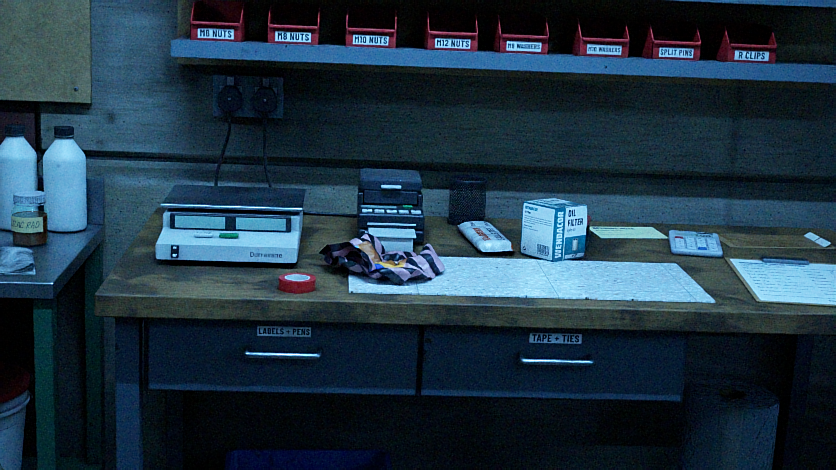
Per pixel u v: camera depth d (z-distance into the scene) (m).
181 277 2.124
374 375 2.105
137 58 2.611
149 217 2.689
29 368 2.749
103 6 2.583
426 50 2.445
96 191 2.645
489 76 2.664
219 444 2.816
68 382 2.762
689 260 2.413
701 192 2.749
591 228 2.655
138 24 2.596
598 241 2.540
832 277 2.318
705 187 2.747
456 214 2.619
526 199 2.729
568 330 2.107
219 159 2.612
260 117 2.608
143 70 2.618
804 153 2.743
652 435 2.873
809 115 2.724
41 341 2.232
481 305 2.047
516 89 2.673
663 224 2.733
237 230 2.269
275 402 2.801
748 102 2.710
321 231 2.515
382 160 2.691
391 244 2.364
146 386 2.106
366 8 2.585
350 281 2.135
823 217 2.779
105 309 2.010
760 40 2.592
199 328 2.068
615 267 2.318
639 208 2.749
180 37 2.524
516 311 2.052
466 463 2.862
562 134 2.702
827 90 2.714
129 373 2.079
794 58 2.672
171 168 2.668
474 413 2.835
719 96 2.703
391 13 2.589
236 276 2.147
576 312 2.059
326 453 2.760
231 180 2.681
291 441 2.824
